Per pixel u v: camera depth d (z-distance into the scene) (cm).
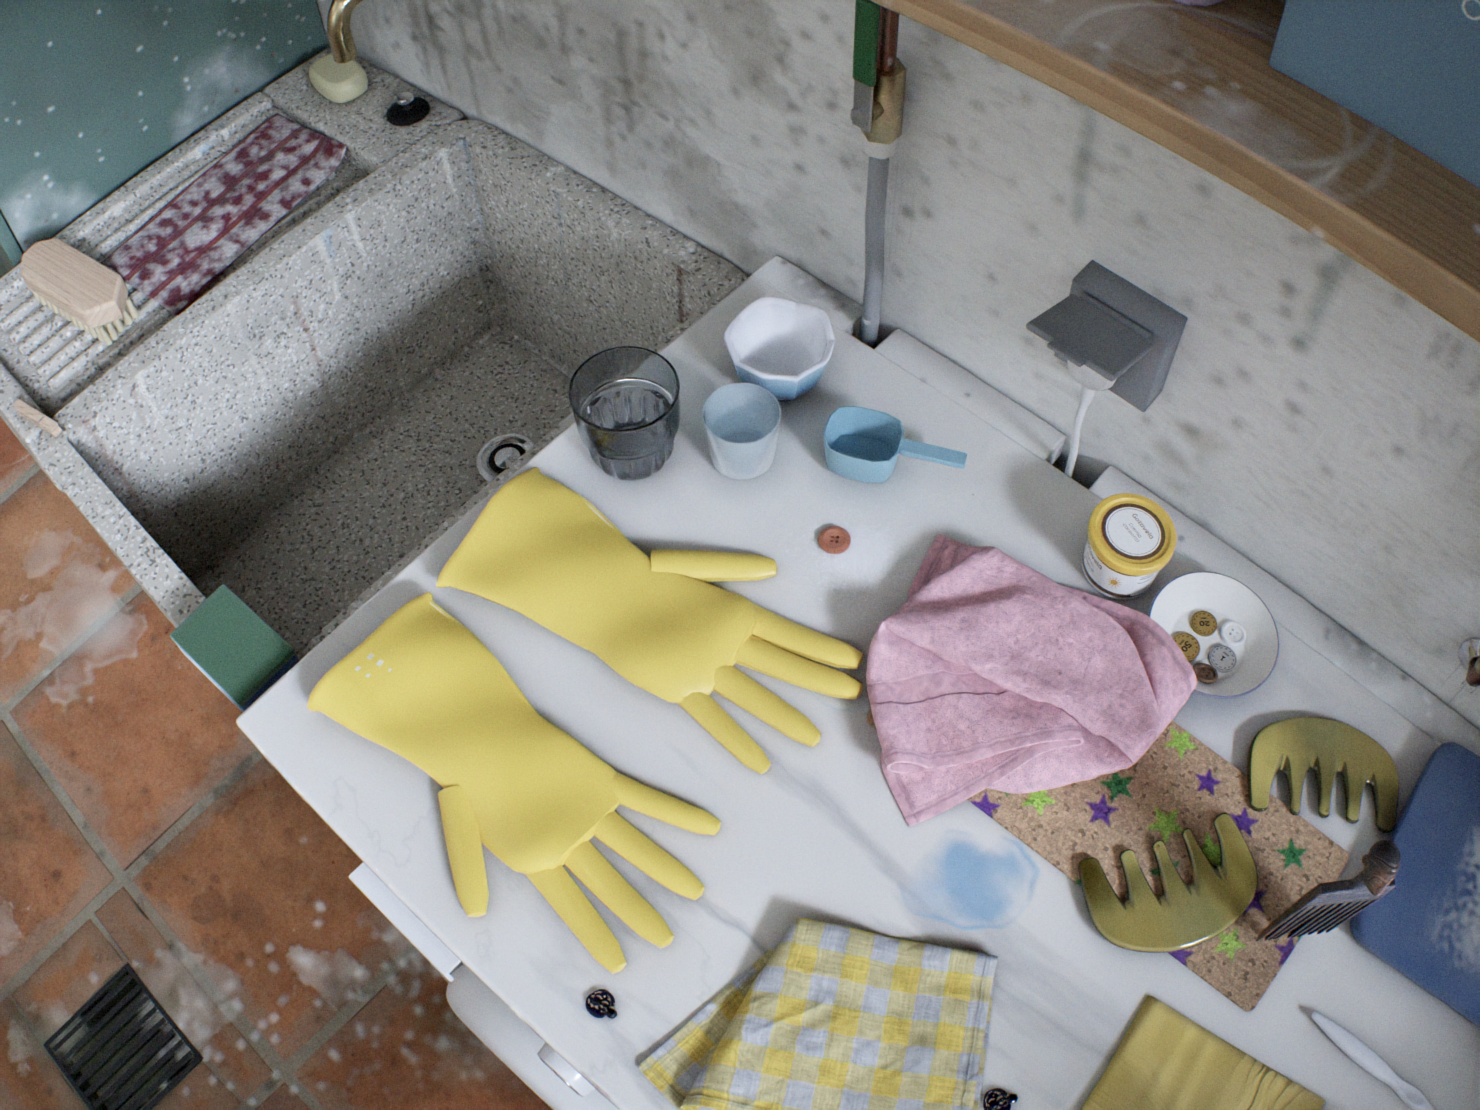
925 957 81.6
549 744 89.8
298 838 183.3
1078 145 82.4
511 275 150.2
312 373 140.1
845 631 95.7
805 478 103.2
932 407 106.6
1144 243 84.2
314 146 139.7
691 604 95.7
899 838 87.0
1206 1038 77.5
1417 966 77.0
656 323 134.0
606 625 94.9
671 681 92.2
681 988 82.1
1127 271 87.3
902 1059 78.5
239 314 126.6
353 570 142.2
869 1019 79.7
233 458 137.6
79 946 174.1
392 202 134.4
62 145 129.1
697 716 91.7
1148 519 93.8
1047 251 92.0
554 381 155.3
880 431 103.6
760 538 100.4
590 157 128.3
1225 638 92.5
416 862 87.4
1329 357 78.2
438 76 138.3
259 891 178.9
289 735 93.0
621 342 142.1
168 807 186.3
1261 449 88.9
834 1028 79.2
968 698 89.0
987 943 82.6
